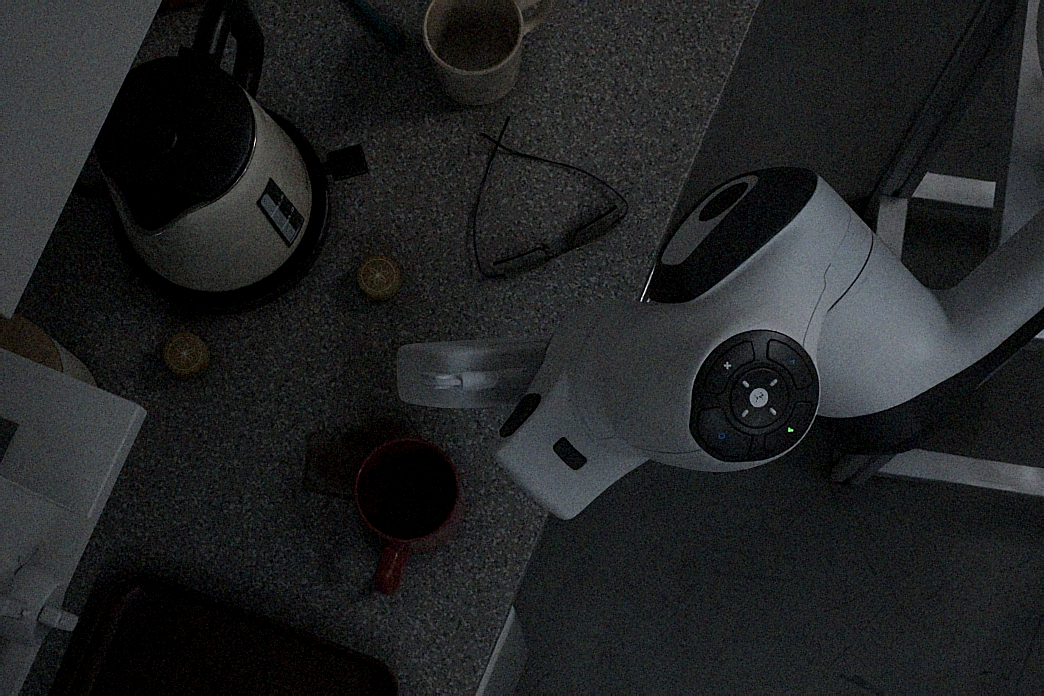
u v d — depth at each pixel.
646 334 1.026
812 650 2.443
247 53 1.574
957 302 1.067
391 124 1.643
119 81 1.099
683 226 1.066
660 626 2.454
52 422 1.131
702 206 1.069
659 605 2.459
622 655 2.448
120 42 1.077
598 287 1.610
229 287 1.574
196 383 1.603
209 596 1.545
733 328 0.978
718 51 1.649
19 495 0.960
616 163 1.631
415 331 1.607
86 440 1.128
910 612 2.450
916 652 2.439
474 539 1.571
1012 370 2.508
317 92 1.650
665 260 1.053
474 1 1.602
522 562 1.566
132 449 1.593
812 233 1.022
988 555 2.461
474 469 1.582
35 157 1.022
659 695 2.437
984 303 1.043
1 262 1.033
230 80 1.424
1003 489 2.339
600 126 1.638
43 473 1.125
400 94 1.648
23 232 1.047
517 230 1.622
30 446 1.128
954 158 2.566
